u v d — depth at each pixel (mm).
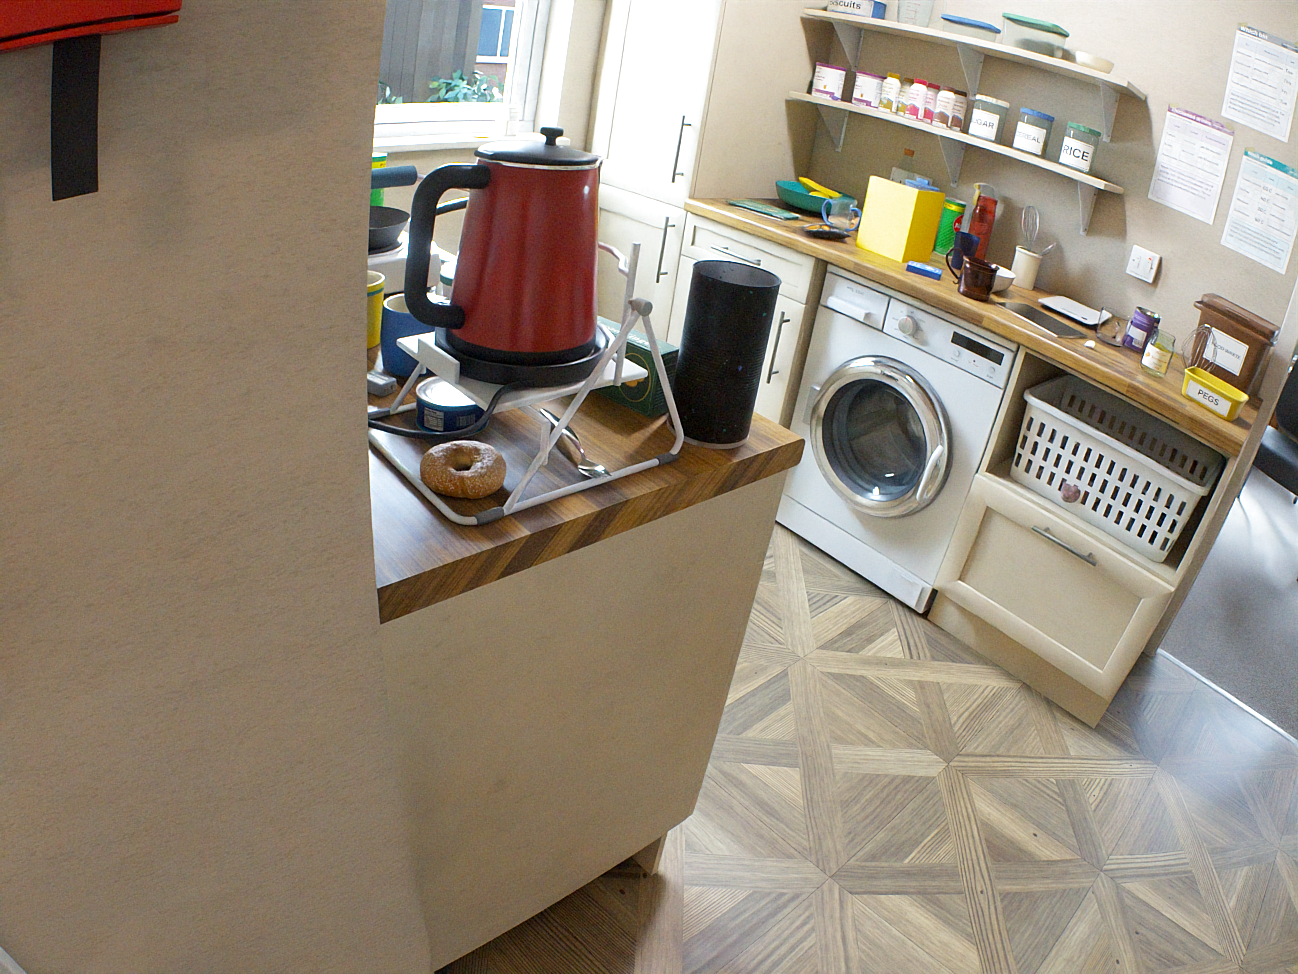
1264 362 1731
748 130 2390
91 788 455
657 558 912
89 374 354
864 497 2218
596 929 1296
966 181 2269
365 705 628
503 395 749
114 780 469
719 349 884
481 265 729
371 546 560
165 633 461
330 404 482
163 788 507
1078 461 1763
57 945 469
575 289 757
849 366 2131
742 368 899
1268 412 1747
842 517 2344
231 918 618
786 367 2292
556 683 893
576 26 2370
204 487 441
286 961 705
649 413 988
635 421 979
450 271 1103
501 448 876
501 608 769
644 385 978
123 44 280
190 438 420
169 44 299
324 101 379
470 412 875
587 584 845
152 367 383
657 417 997
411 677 725
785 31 2265
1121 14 1696
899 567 2240
